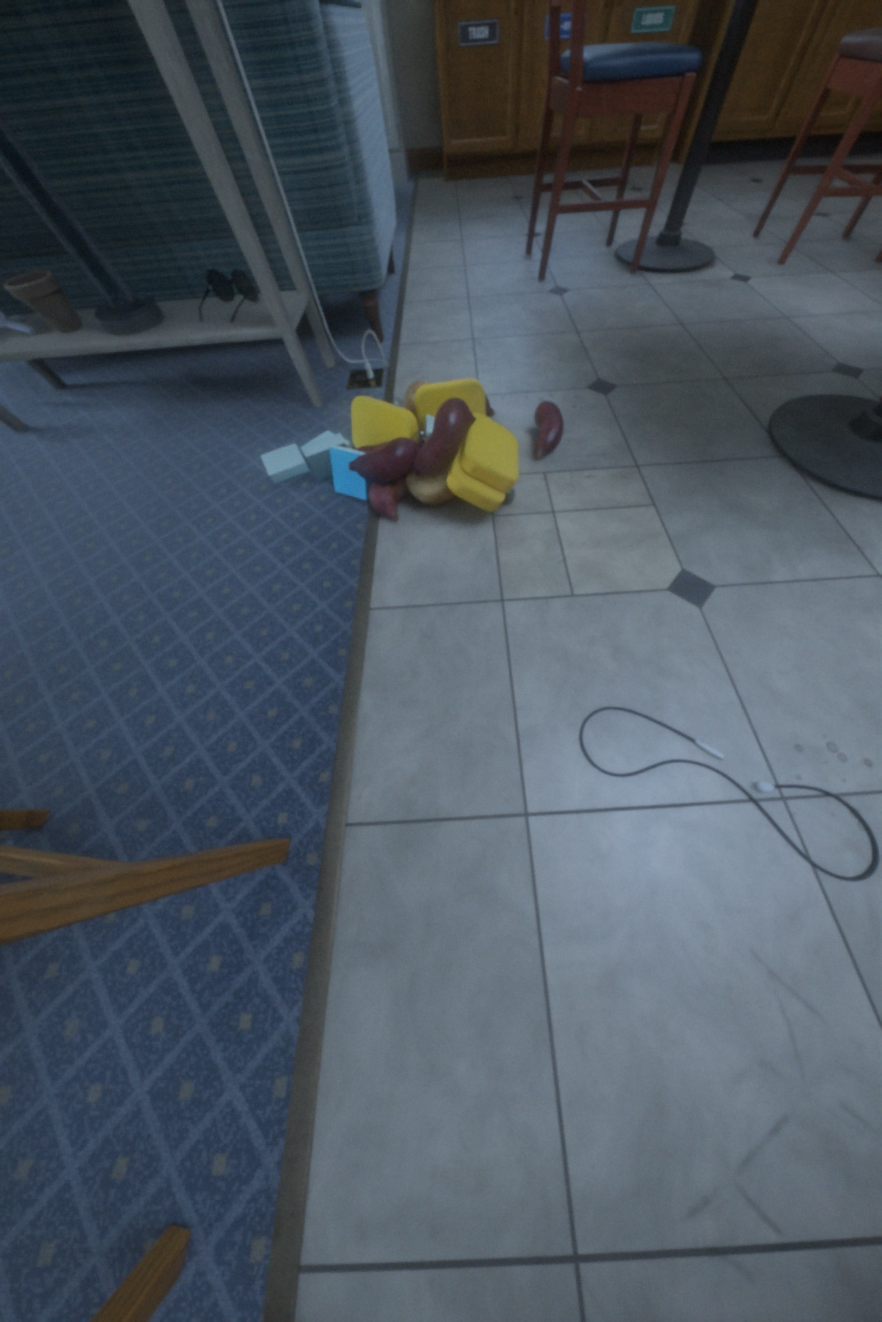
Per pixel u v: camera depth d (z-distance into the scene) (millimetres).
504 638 606
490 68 1902
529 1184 322
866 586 627
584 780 491
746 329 1120
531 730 527
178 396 1061
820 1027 363
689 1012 373
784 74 1923
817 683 544
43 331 889
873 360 999
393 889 438
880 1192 310
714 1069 352
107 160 778
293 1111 348
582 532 719
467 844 459
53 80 680
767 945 397
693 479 784
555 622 618
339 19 731
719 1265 295
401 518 761
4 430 1011
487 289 1366
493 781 495
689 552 682
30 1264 308
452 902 429
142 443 945
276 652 611
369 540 729
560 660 582
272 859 426
